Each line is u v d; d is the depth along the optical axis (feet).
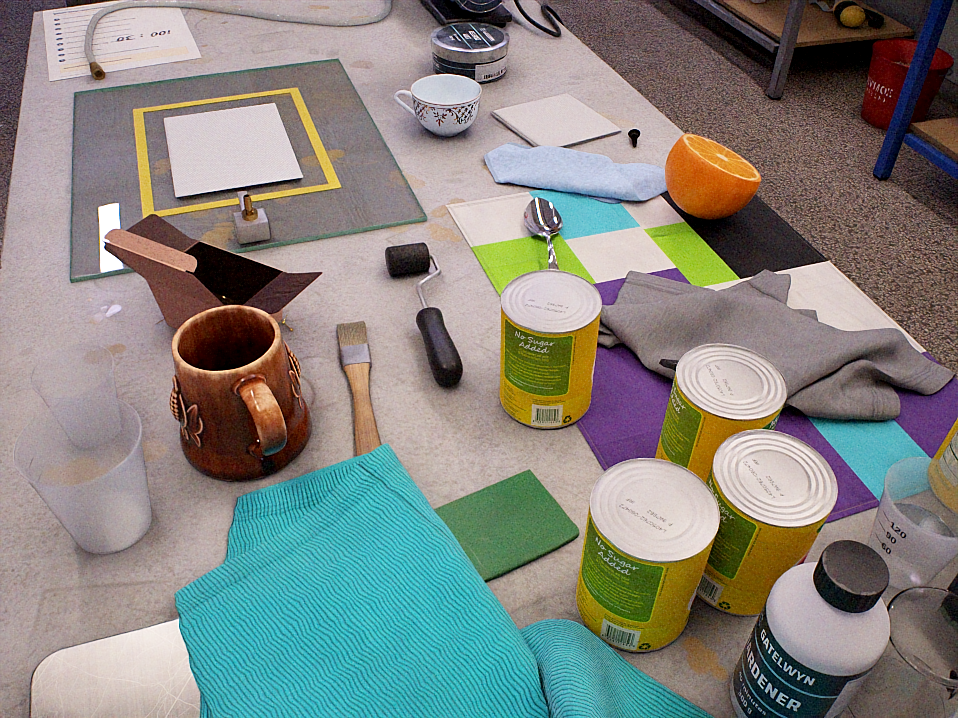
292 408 2.107
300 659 1.665
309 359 2.442
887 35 10.476
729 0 11.135
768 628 1.499
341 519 1.960
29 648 1.749
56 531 1.973
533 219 2.986
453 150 3.378
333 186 3.107
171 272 2.196
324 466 2.146
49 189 3.102
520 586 1.900
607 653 1.739
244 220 2.804
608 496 1.672
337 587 1.787
